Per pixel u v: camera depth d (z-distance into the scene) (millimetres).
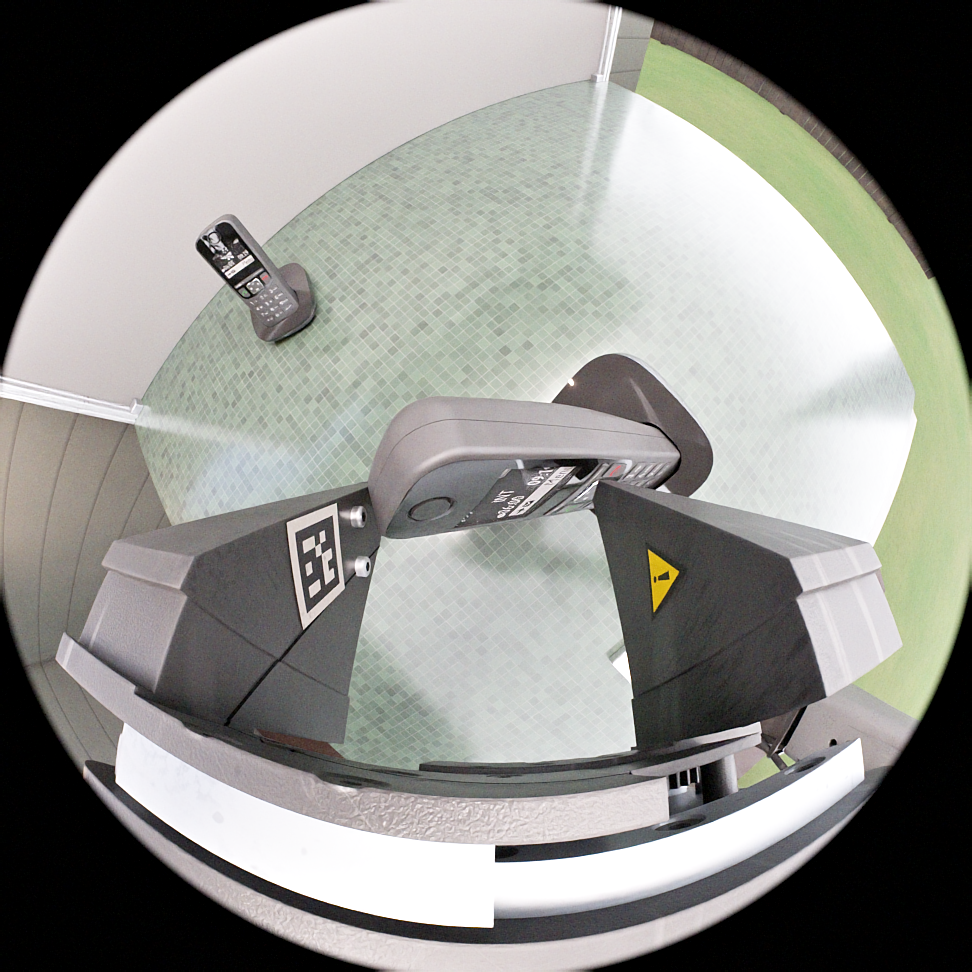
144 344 299
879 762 51
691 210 312
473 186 330
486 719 309
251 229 310
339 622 79
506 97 330
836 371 292
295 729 51
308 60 132
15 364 105
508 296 322
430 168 335
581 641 306
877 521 282
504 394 319
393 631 318
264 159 230
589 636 306
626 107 323
